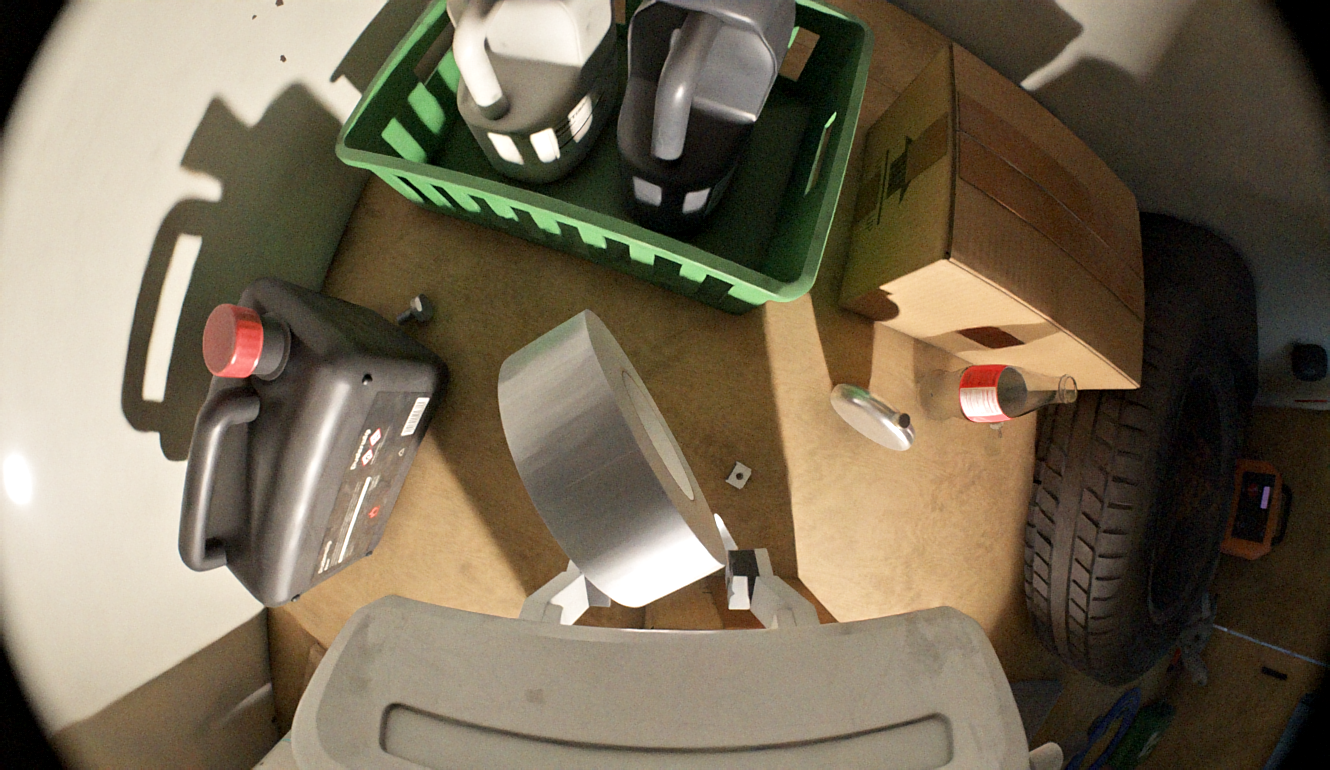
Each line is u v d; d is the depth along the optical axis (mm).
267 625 395
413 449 394
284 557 229
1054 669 494
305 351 225
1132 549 287
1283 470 382
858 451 462
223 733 247
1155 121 347
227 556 212
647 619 383
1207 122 241
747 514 451
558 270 440
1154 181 451
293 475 225
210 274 238
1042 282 274
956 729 72
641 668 100
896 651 99
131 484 170
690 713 87
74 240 76
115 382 147
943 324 389
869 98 473
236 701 295
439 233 430
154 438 200
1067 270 277
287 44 202
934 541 469
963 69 273
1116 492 310
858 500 461
